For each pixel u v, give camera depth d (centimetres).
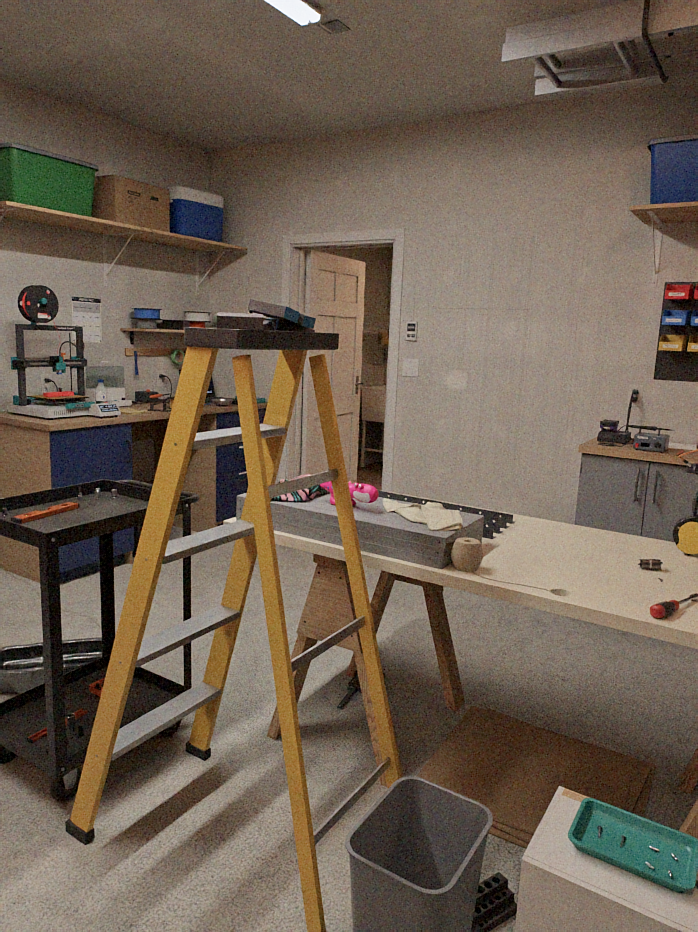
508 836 193.2
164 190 422.2
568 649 314.6
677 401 350.1
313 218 455.7
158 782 211.6
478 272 398.6
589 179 359.1
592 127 355.0
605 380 367.9
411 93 361.4
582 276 367.4
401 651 306.2
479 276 398.6
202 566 406.1
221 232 470.6
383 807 152.0
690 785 215.2
